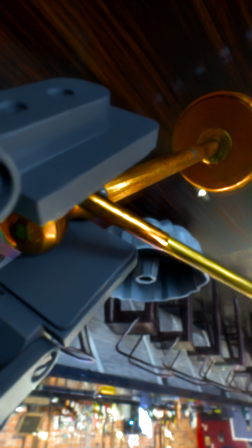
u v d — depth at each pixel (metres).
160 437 6.759
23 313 0.075
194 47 0.294
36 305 0.075
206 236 0.593
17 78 0.331
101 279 0.083
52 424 4.808
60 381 1.886
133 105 0.352
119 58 0.307
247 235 0.583
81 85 0.059
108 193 0.102
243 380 4.625
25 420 3.926
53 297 0.077
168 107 0.352
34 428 4.025
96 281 0.082
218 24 0.276
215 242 0.612
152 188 0.477
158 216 0.543
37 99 0.050
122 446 5.829
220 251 0.643
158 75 0.320
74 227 0.099
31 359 0.069
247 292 0.088
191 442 7.761
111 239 0.096
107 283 0.084
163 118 0.365
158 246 0.078
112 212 0.072
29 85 0.056
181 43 0.292
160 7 0.267
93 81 0.329
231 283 0.086
